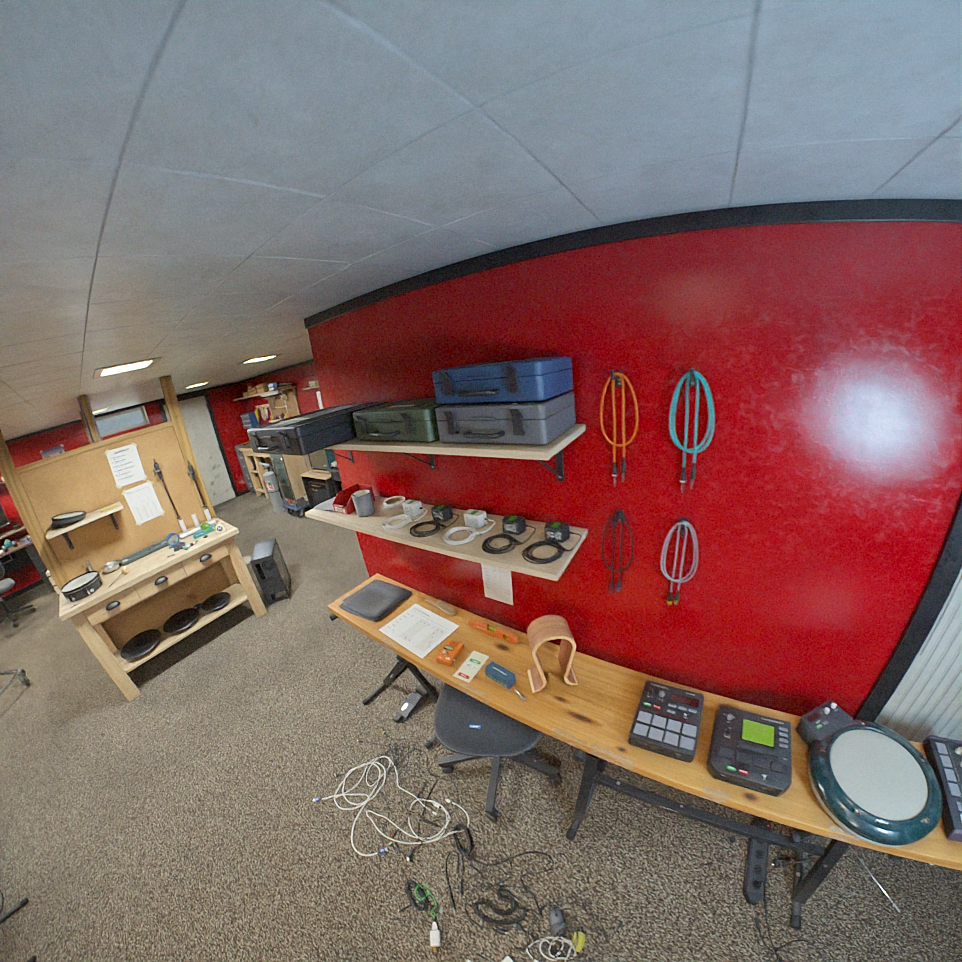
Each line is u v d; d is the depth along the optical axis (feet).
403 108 1.012
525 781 4.443
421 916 2.863
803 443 2.426
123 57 0.456
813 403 2.289
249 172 1.178
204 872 3.069
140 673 6.575
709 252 2.307
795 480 2.550
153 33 0.435
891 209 1.496
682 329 2.645
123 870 2.816
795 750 2.327
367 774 4.690
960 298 1.445
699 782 2.342
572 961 2.318
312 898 2.985
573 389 3.346
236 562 8.079
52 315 1.758
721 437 2.783
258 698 6.116
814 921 2.021
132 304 2.220
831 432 2.276
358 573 10.418
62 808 3.360
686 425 2.851
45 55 0.343
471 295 3.515
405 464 4.960
